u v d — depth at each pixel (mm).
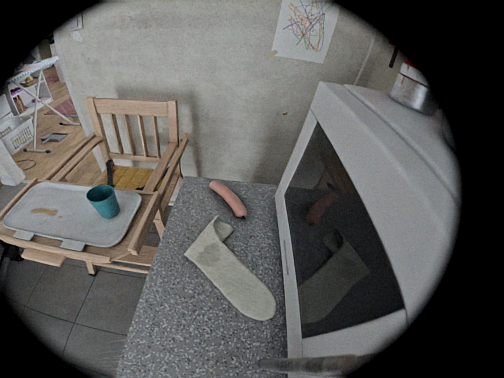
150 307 272
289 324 241
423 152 128
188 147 1163
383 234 121
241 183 473
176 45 776
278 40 724
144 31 739
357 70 761
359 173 156
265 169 1225
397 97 211
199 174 1314
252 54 776
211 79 871
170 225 376
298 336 209
